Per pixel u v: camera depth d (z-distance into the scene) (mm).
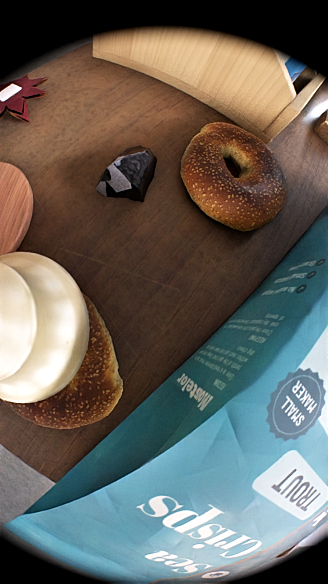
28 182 160
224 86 161
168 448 98
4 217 152
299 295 120
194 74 162
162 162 186
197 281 187
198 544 101
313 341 104
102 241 176
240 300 193
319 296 108
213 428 97
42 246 168
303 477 101
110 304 176
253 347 116
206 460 97
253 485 96
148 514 98
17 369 76
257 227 181
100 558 113
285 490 99
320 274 118
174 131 189
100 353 151
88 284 173
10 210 153
